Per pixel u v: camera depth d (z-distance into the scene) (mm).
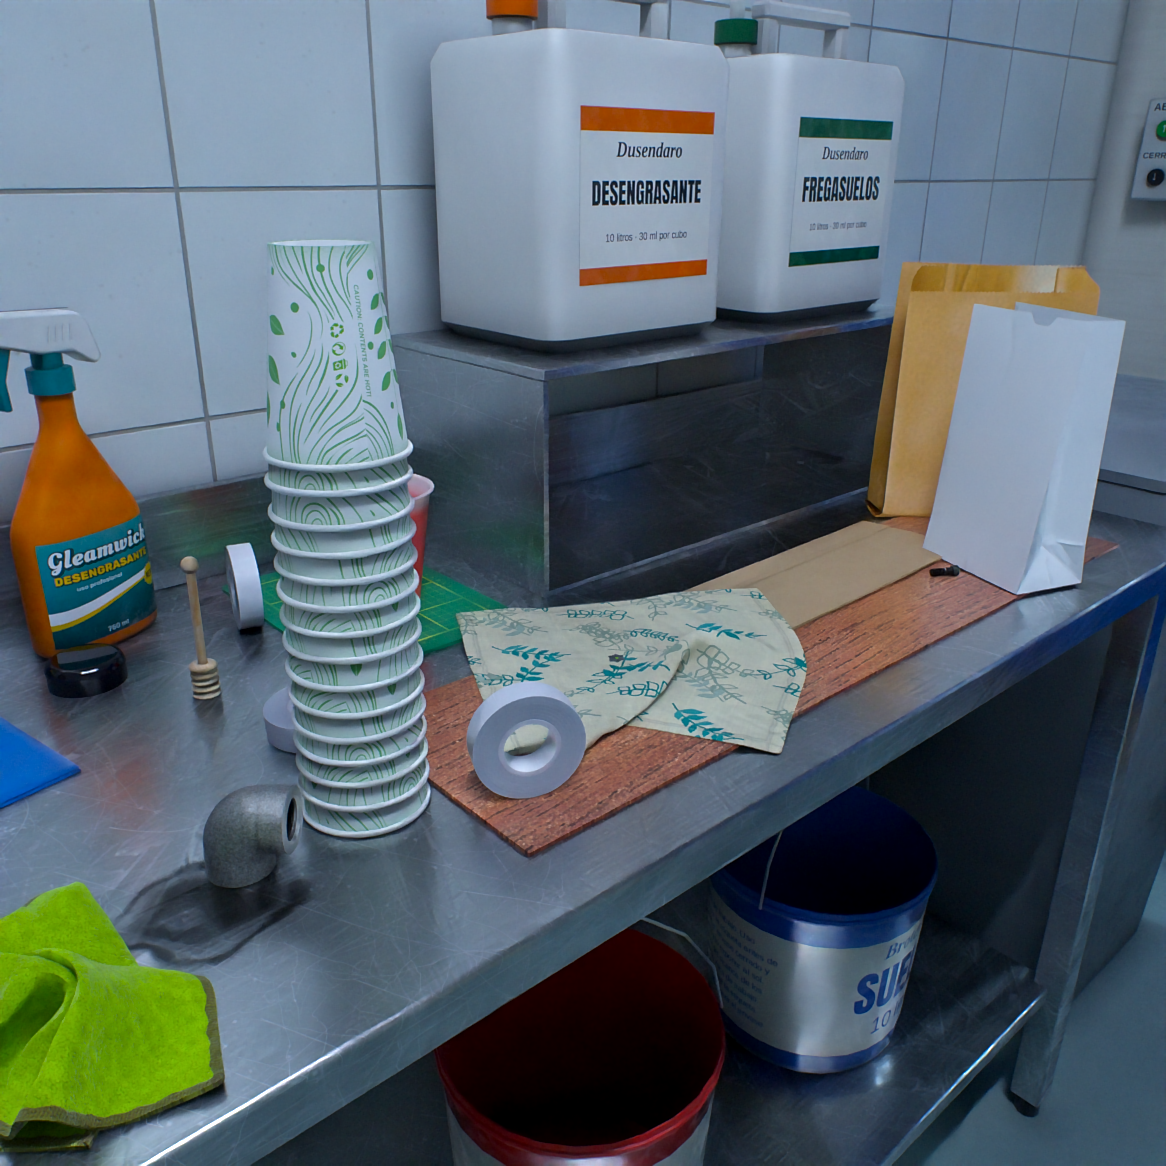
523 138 878
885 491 1155
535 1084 1143
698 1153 943
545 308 916
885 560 1023
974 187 1710
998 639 869
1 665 814
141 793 650
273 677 797
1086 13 1788
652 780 662
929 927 1447
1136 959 1704
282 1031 473
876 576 981
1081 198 1969
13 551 789
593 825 622
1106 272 2015
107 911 548
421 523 862
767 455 1392
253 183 923
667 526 1117
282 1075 451
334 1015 482
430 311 1083
